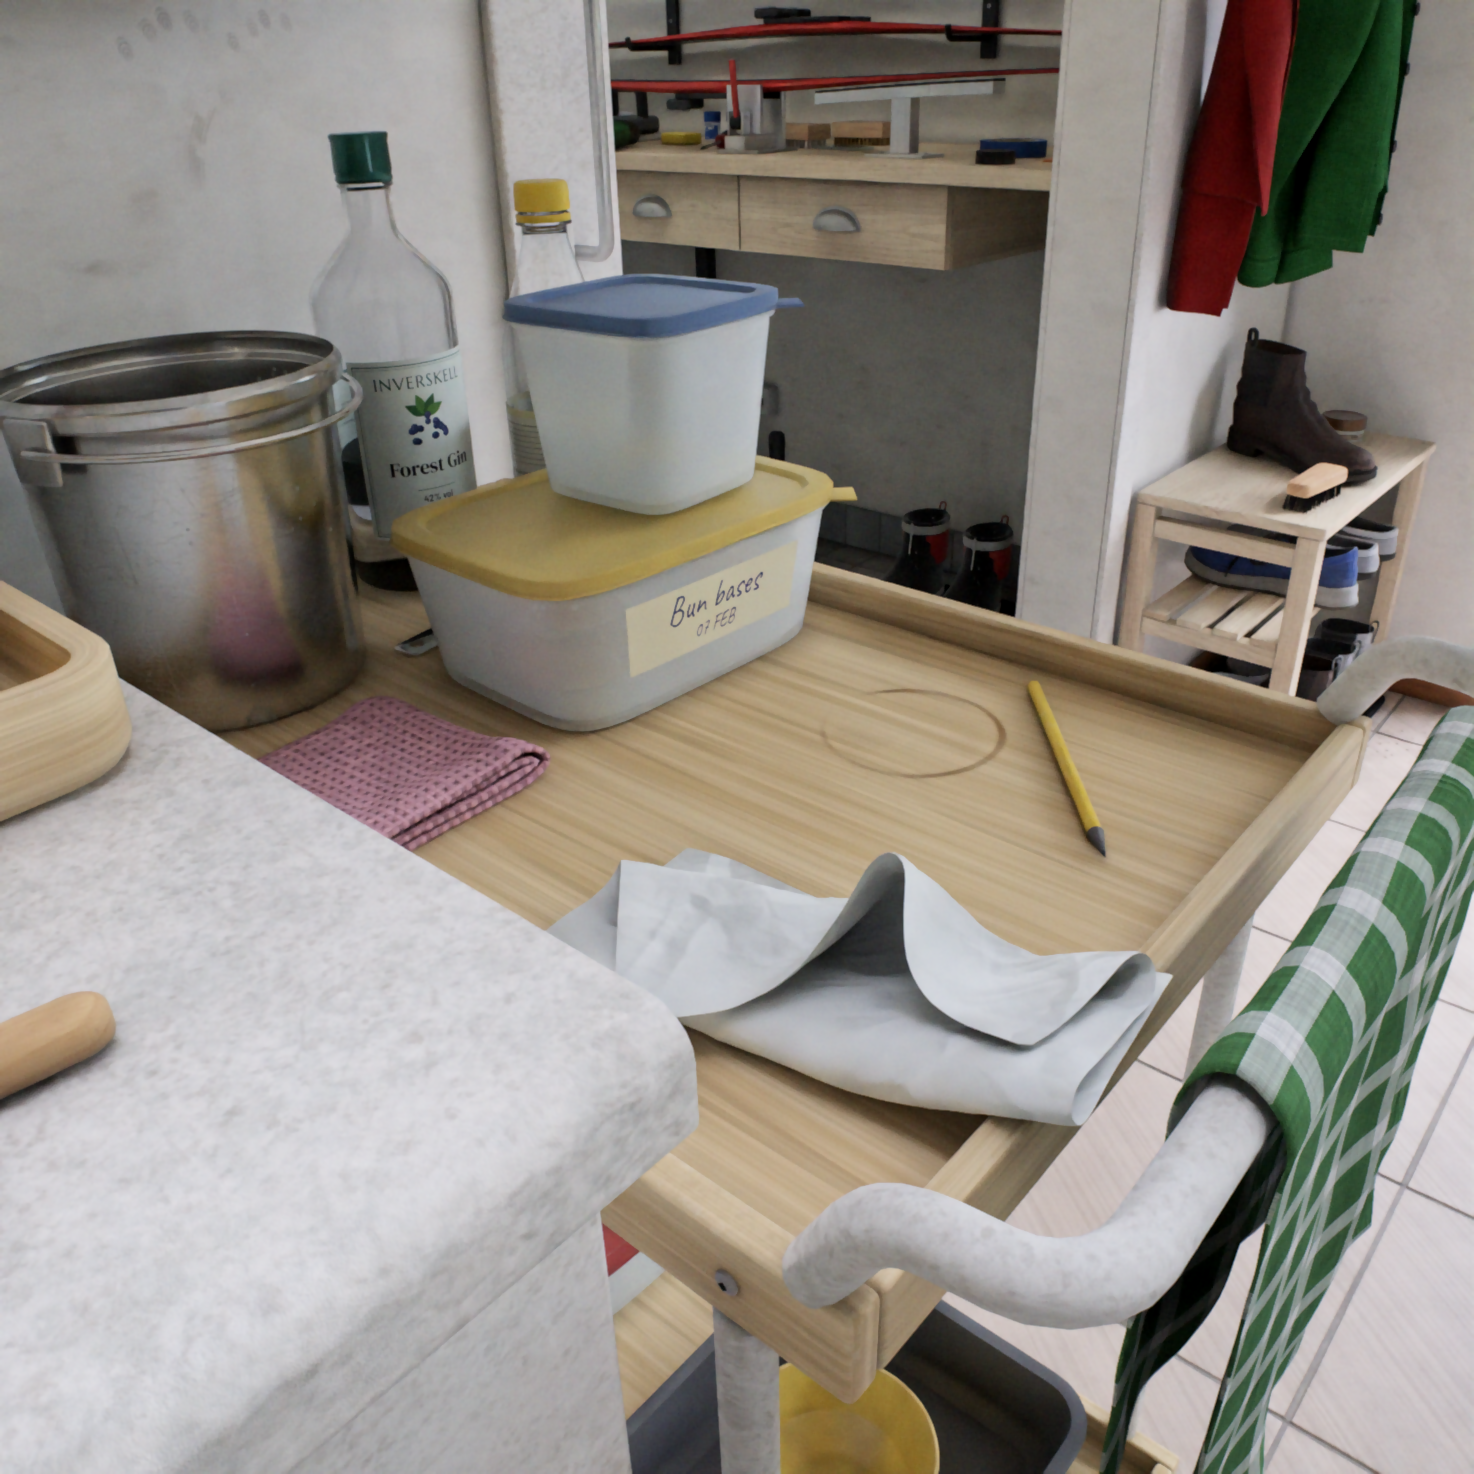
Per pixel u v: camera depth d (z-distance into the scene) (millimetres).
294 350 670
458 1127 206
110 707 306
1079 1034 369
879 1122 388
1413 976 423
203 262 733
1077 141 1639
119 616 589
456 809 540
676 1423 870
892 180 2018
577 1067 219
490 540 616
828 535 3043
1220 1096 304
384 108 790
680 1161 351
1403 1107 538
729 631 654
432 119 818
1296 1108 303
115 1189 196
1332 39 1682
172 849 282
